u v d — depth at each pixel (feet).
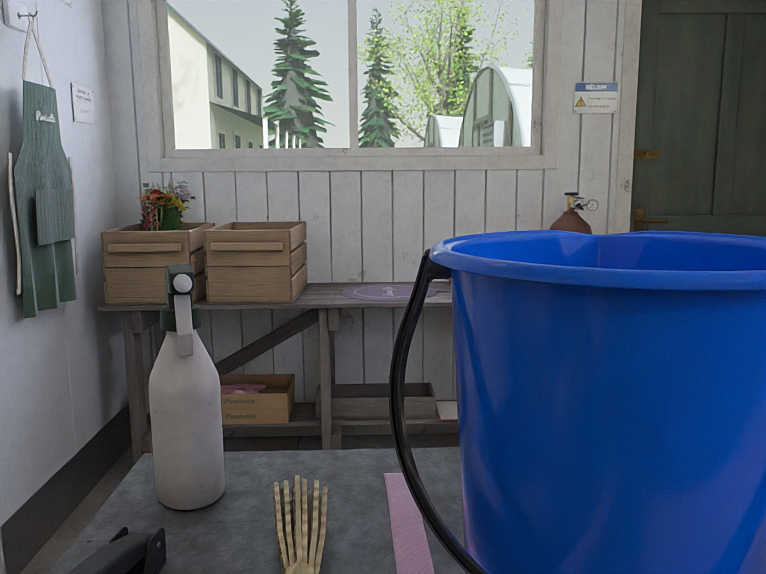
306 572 1.587
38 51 7.304
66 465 7.844
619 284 1.093
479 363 1.383
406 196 9.726
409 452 1.462
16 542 6.707
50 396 7.482
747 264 1.663
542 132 9.735
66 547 7.234
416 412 9.015
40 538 7.200
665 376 1.151
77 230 8.241
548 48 9.408
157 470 2.112
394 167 9.625
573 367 1.206
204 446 2.070
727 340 1.133
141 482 2.283
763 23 9.797
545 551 1.318
